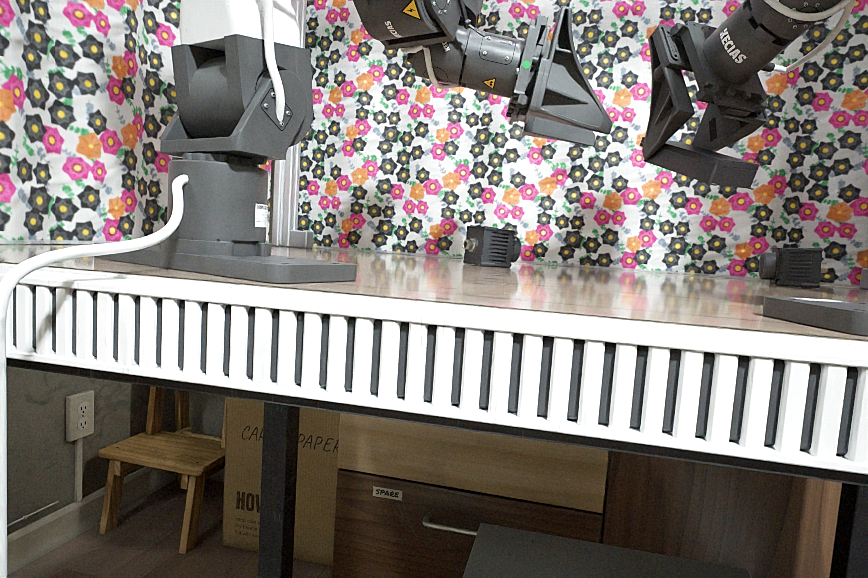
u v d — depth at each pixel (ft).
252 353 0.896
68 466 4.825
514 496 3.358
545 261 2.885
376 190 3.015
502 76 1.884
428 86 2.894
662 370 0.750
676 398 0.758
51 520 4.669
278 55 1.231
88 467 5.028
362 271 1.491
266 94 1.181
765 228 2.608
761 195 2.601
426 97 2.901
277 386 0.877
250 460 4.791
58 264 1.121
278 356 0.876
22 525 4.459
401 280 1.280
